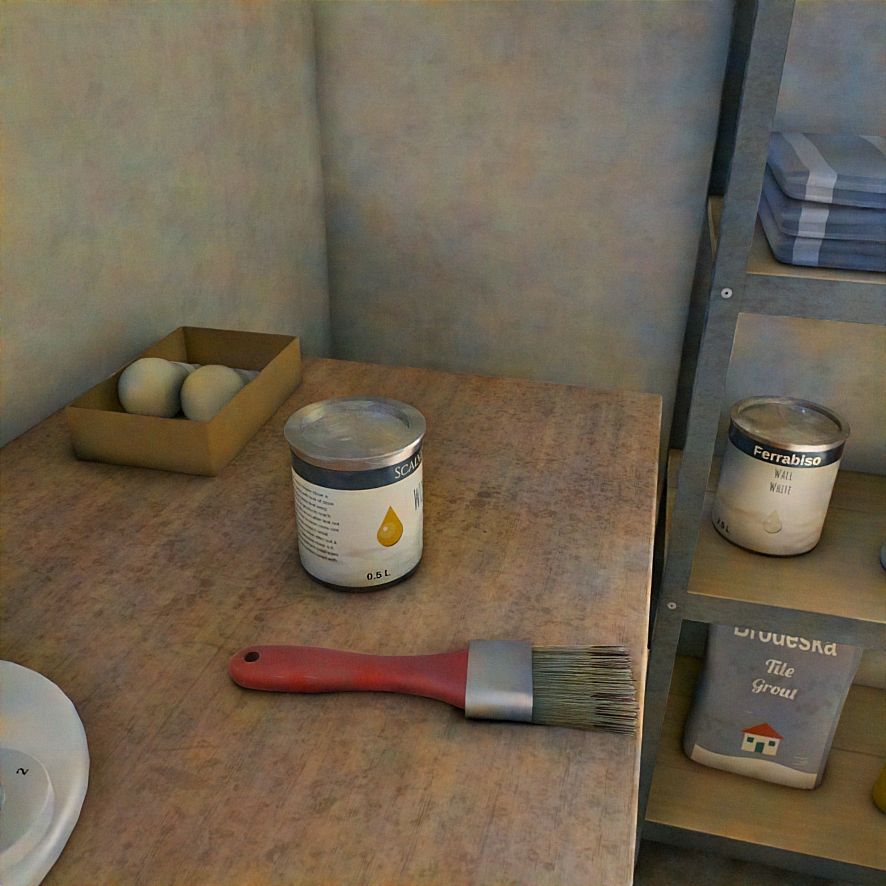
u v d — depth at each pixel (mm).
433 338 1432
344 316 1455
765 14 760
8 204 705
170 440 677
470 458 718
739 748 1323
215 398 714
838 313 867
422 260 1373
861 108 1119
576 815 405
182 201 963
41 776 389
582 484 681
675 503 1023
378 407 571
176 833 394
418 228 1349
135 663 494
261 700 469
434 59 1225
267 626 524
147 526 621
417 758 434
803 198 849
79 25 760
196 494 662
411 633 520
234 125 1056
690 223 1242
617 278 1306
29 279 740
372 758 434
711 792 1324
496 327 1395
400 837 393
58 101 747
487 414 793
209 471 683
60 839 380
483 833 395
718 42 1125
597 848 389
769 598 1059
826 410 1139
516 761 433
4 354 722
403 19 1210
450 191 1309
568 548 602
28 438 743
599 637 518
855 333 1255
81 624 524
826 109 1129
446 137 1272
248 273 1144
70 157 771
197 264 1013
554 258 1317
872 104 1113
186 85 940
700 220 1236
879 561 1131
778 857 1247
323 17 1236
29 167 723
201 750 437
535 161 1256
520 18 1171
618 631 523
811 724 1262
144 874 375
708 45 1129
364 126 1295
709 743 1342
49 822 379
